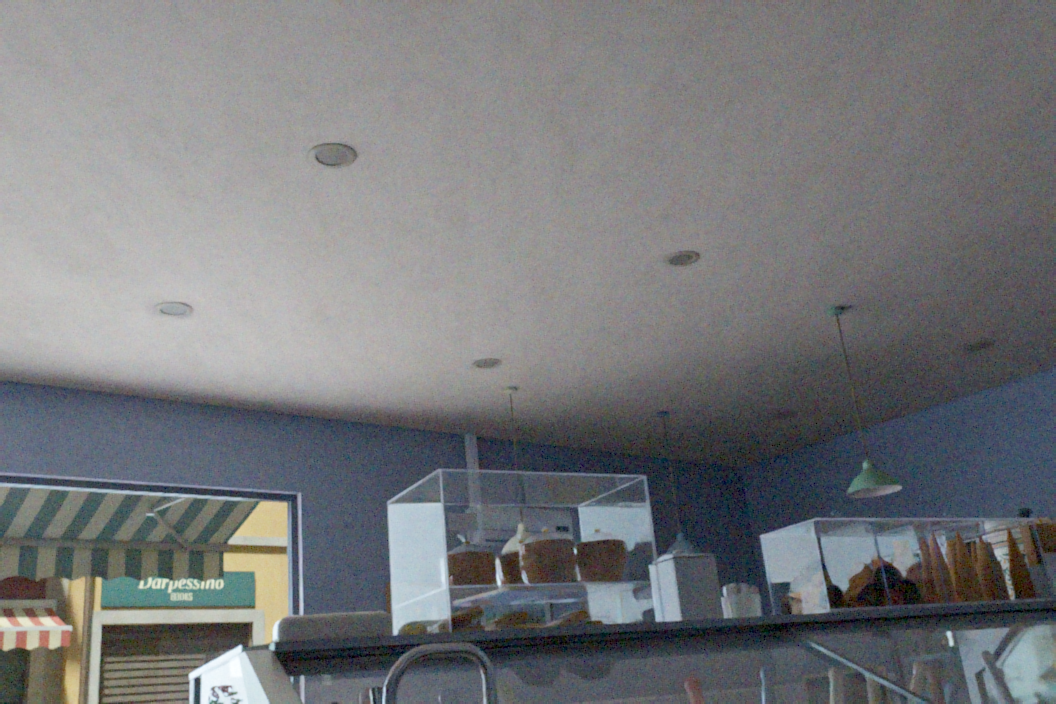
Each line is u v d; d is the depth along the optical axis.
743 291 5.720
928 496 8.364
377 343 5.939
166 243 4.555
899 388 7.859
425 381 6.654
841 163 4.449
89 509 6.980
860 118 4.116
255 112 3.688
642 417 7.944
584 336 6.152
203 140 3.824
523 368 6.595
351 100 3.675
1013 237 5.370
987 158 4.531
